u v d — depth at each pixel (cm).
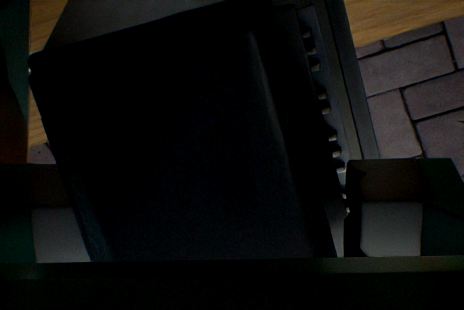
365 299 10.4
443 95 205.3
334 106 18.4
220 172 13.0
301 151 13.4
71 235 14.6
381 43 192.4
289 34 15.9
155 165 13.0
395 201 14.6
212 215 13.2
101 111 12.7
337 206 16.9
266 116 12.9
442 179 15.2
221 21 12.6
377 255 15.0
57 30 15.6
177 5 14.9
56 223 14.5
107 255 13.4
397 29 56.9
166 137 12.8
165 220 13.2
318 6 18.2
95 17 15.8
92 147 12.8
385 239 14.9
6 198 14.5
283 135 13.0
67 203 14.5
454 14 56.5
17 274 10.9
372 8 55.5
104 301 10.4
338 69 18.6
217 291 10.6
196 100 12.7
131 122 12.8
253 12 12.6
